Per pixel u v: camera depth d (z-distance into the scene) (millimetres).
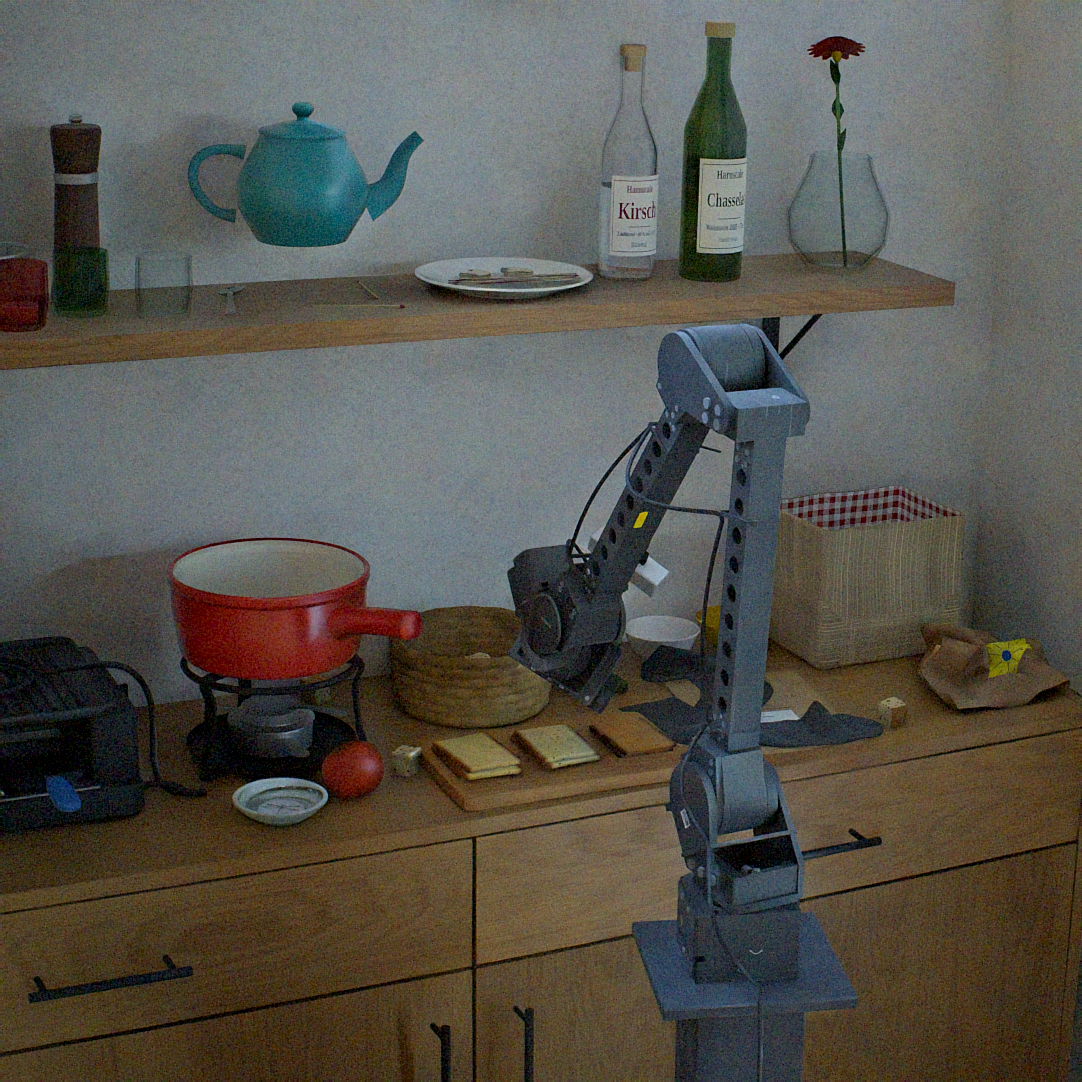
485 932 2374
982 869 2709
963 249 3054
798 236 2918
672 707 2673
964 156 3022
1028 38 2986
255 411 2595
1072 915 2801
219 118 2500
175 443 2553
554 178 2726
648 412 2861
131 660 2579
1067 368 2966
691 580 2946
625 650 2863
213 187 2513
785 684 2766
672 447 2106
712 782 2056
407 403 2690
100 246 2461
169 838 2242
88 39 2405
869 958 2649
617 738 2510
